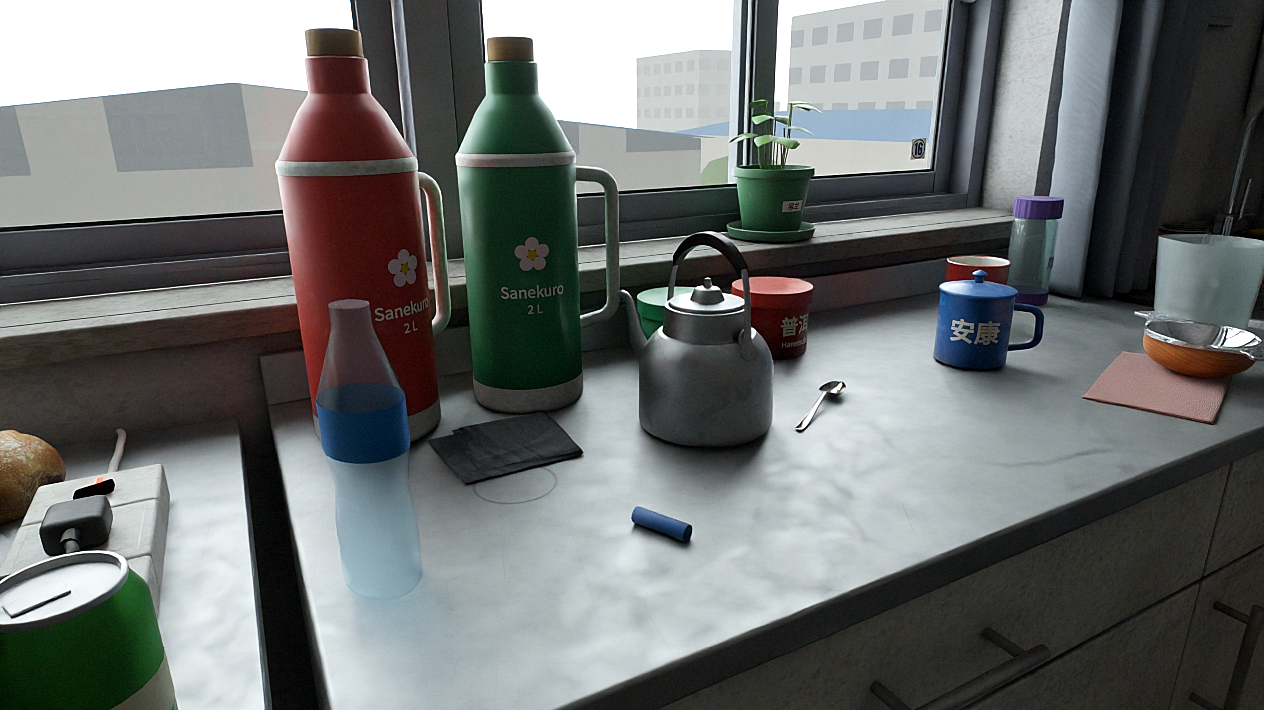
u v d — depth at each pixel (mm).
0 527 597
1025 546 596
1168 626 803
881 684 563
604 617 482
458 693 420
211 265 895
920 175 1485
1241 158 1630
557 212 760
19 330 709
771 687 508
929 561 540
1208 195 1719
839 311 1210
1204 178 1692
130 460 711
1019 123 1421
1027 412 800
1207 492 761
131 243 889
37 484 618
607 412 812
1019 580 628
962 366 931
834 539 567
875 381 896
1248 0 1590
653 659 445
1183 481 701
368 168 651
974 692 556
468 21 970
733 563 538
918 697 601
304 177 646
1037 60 1372
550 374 802
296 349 843
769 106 1227
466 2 963
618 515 604
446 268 818
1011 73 1420
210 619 485
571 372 823
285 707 965
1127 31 1161
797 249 1116
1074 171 1225
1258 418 777
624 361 979
